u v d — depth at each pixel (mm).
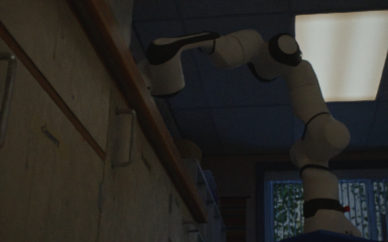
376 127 4962
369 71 4125
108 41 984
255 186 5484
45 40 784
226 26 3672
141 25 3684
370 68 4088
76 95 891
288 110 4716
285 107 4669
